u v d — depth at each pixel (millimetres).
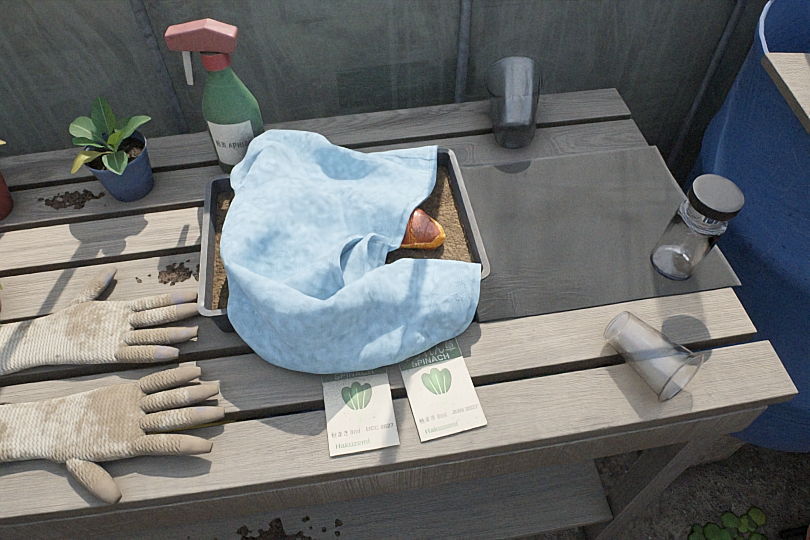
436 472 667
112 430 628
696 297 754
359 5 1011
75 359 685
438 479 687
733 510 1278
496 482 1130
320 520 1090
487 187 874
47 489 612
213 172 905
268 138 838
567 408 664
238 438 647
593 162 905
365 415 658
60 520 615
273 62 1070
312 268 657
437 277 697
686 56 1199
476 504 1105
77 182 911
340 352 660
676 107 1305
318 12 1010
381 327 677
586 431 649
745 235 881
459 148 931
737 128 879
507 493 1117
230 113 806
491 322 735
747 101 853
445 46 1100
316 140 817
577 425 652
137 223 843
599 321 734
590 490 1117
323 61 1085
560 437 648
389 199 734
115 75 1037
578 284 767
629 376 687
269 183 730
